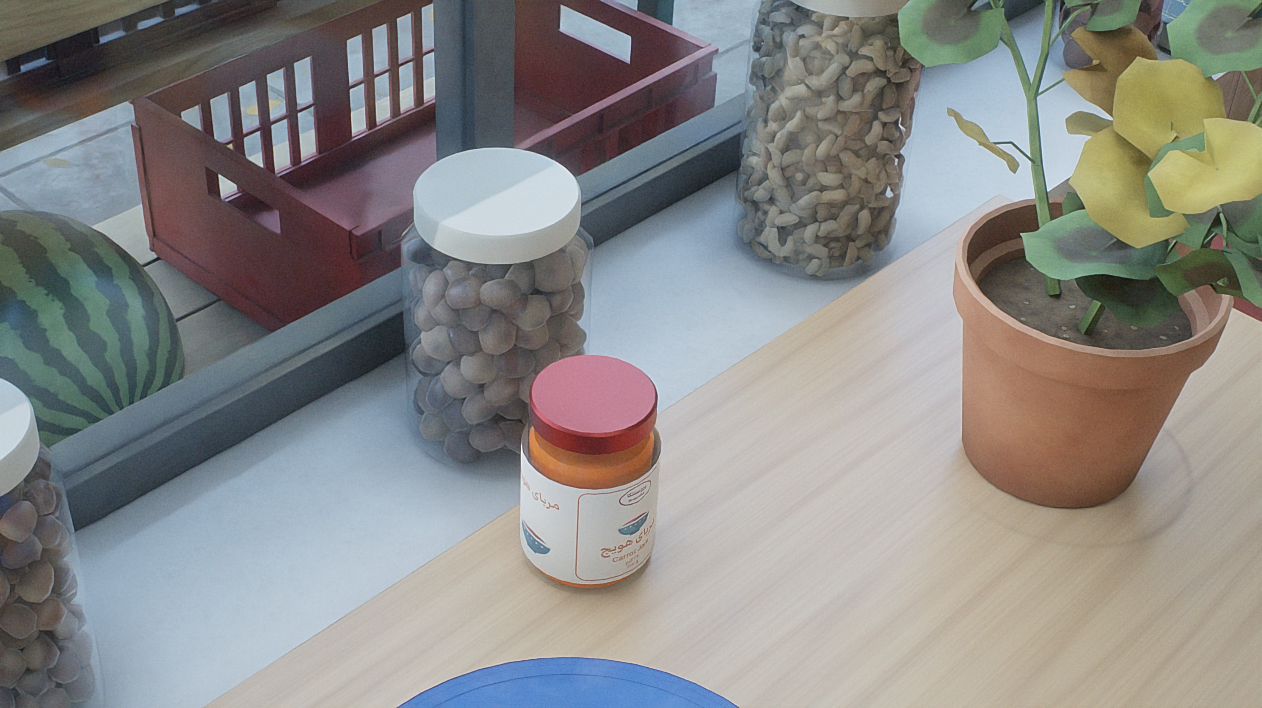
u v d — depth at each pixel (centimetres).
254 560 100.7
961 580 96.2
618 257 126.1
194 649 95.2
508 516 98.7
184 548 101.2
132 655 94.6
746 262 126.2
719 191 133.5
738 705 88.5
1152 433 98.5
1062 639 93.0
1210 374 111.6
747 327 120.1
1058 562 97.6
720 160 133.5
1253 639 93.5
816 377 109.7
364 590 99.2
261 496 104.9
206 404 105.9
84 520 101.7
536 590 94.2
